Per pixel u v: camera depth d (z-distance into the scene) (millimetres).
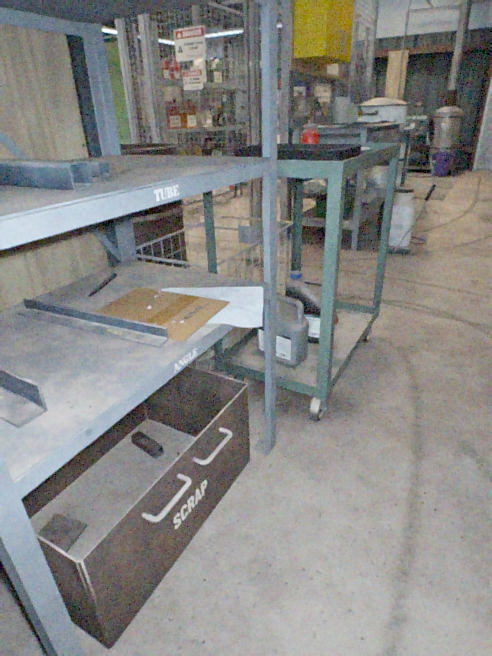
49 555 786
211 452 1083
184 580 995
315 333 1702
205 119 4538
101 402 677
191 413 1384
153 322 920
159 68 3715
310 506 1174
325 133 3057
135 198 620
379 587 966
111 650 865
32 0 840
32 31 967
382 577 987
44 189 624
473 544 1055
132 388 710
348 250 3338
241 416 1203
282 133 3259
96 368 770
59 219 516
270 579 991
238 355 1662
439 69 7244
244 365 1594
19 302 1082
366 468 1294
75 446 616
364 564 1017
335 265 1170
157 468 1311
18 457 570
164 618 919
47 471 579
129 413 1432
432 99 7479
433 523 1113
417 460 1317
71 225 533
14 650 868
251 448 1386
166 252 1964
